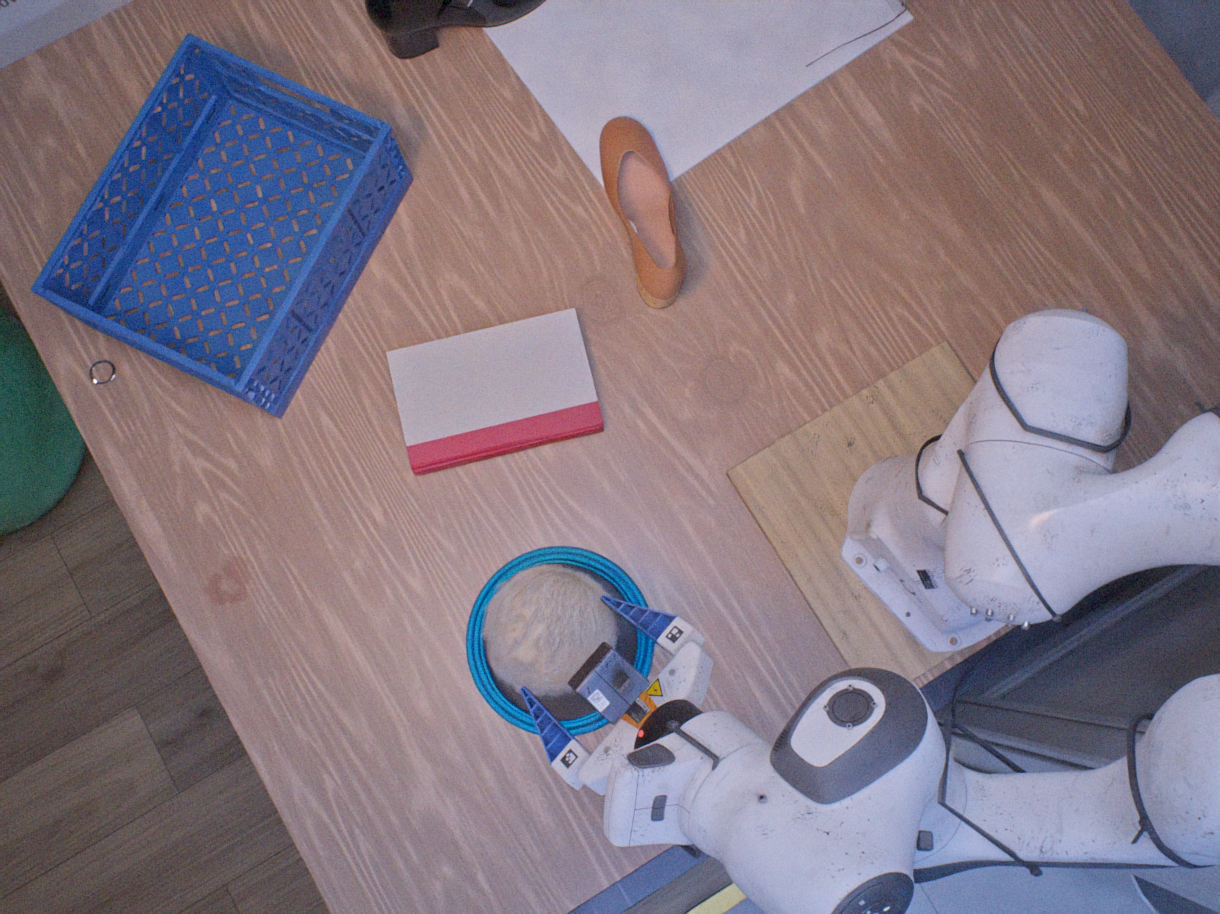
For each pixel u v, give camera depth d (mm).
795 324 1171
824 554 1113
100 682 1805
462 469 1140
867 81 1226
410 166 1205
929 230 1192
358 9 1241
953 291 1179
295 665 1101
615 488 1136
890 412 1142
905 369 1151
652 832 697
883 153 1210
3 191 1197
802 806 640
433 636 1107
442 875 1063
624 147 1156
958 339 1169
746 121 1212
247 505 1132
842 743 643
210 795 1771
